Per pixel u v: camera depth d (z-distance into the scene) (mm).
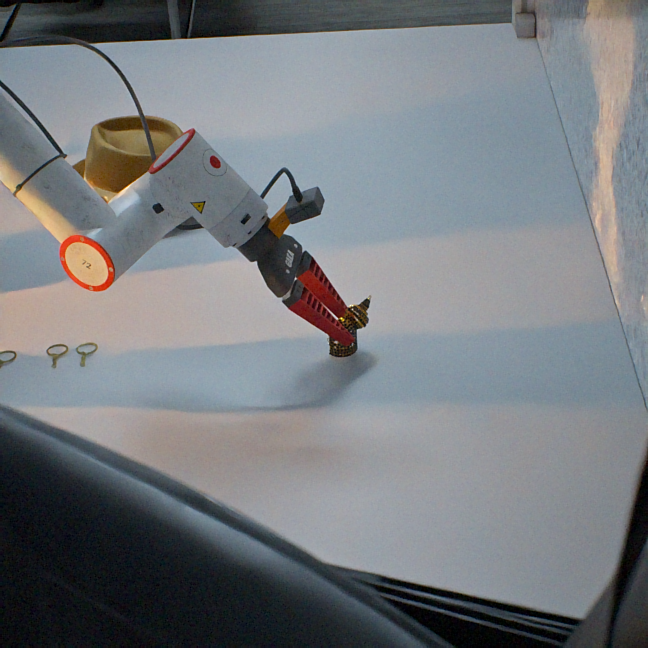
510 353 1764
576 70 2117
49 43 4608
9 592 311
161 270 1986
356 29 4554
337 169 2219
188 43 2704
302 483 1573
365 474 1580
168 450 1638
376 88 2474
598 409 1656
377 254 1989
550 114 2343
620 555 172
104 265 1624
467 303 1867
